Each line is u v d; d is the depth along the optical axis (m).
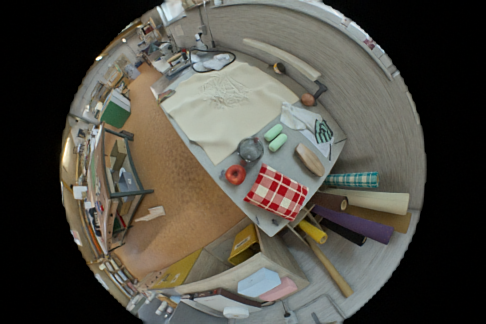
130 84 1.622
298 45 0.217
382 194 0.181
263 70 0.453
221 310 0.229
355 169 0.476
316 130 0.399
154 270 1.071
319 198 0.511
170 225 1.228
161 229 1.216
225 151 0.403
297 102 0.431
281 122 0.419
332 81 0.266
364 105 0.194
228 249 1.107
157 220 1.230
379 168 0.254
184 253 1.183
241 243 0.822
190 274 0.587
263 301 0.316
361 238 0.230
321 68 0.254
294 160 0.404
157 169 1.303
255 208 0.388
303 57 0.270
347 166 0.546
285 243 0.997
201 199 1.270
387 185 0.201
